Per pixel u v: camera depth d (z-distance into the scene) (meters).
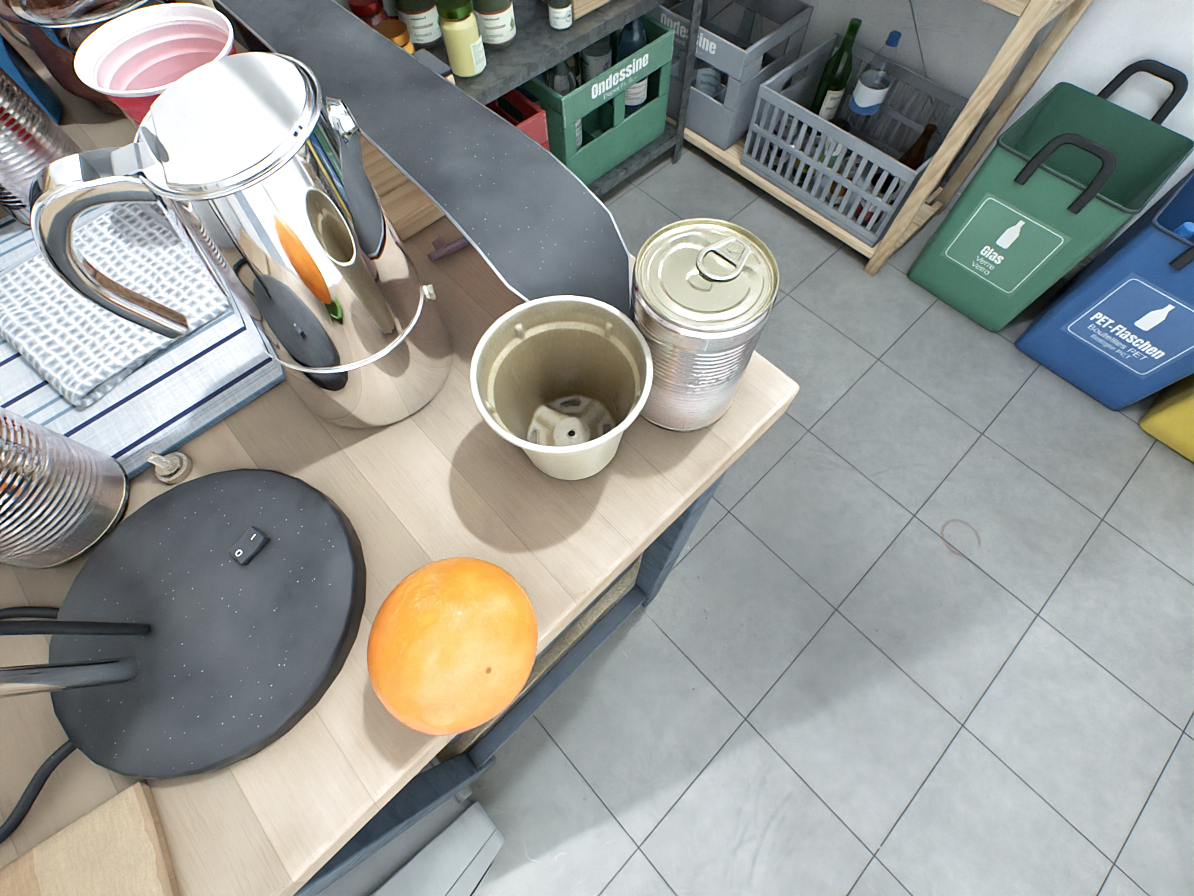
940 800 0.996
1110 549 1.190
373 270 0.266
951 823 0.981
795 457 1.292
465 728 0.237
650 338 0.279
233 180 0.201
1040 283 1.265
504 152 0.338
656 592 1.059
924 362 1.402
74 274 0.232
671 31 1.378
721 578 1.172
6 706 0.287
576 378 0.346
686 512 0.519
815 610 1.142
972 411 1.340
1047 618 1.130
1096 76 1.215
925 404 1.350
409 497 0.334
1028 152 1.362
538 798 1.004
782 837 0.975
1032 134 1.333
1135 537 1.201
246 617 0.283
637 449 0.347
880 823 0.982
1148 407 1.340
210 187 0.202
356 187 0.242
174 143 0.211
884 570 1.176
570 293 0.324
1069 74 1.246
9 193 0.401
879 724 1.050
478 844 0.862
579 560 0.317
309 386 0.312
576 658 0.959
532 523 0.327
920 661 1.098
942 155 1.189
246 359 0.374
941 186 1.601
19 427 0.277
